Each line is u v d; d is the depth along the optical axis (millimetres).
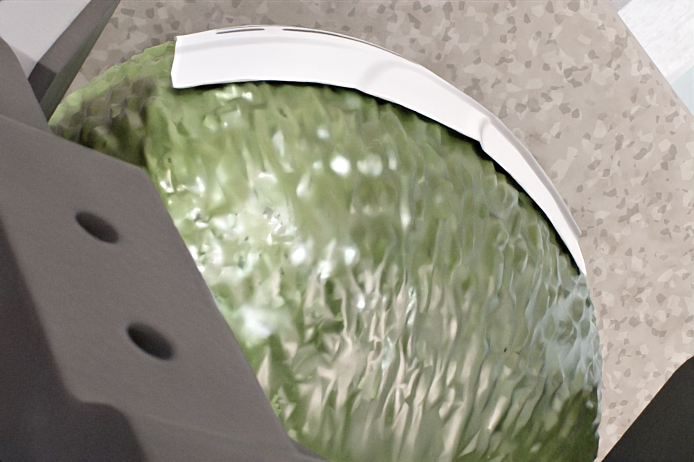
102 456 56
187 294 73
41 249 68
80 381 61
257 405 68
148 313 69
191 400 65
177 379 65
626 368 239
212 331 71
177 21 204
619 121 223
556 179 224
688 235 232
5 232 68
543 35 215
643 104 222
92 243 72
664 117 224
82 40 115
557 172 224
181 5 204
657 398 153
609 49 218
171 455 55
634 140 224
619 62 219
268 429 67
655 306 236
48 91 109
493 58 215
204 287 75
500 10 213
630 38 220
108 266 71
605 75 219
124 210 77
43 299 64
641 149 225
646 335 237
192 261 77
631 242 231
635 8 1174
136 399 62
